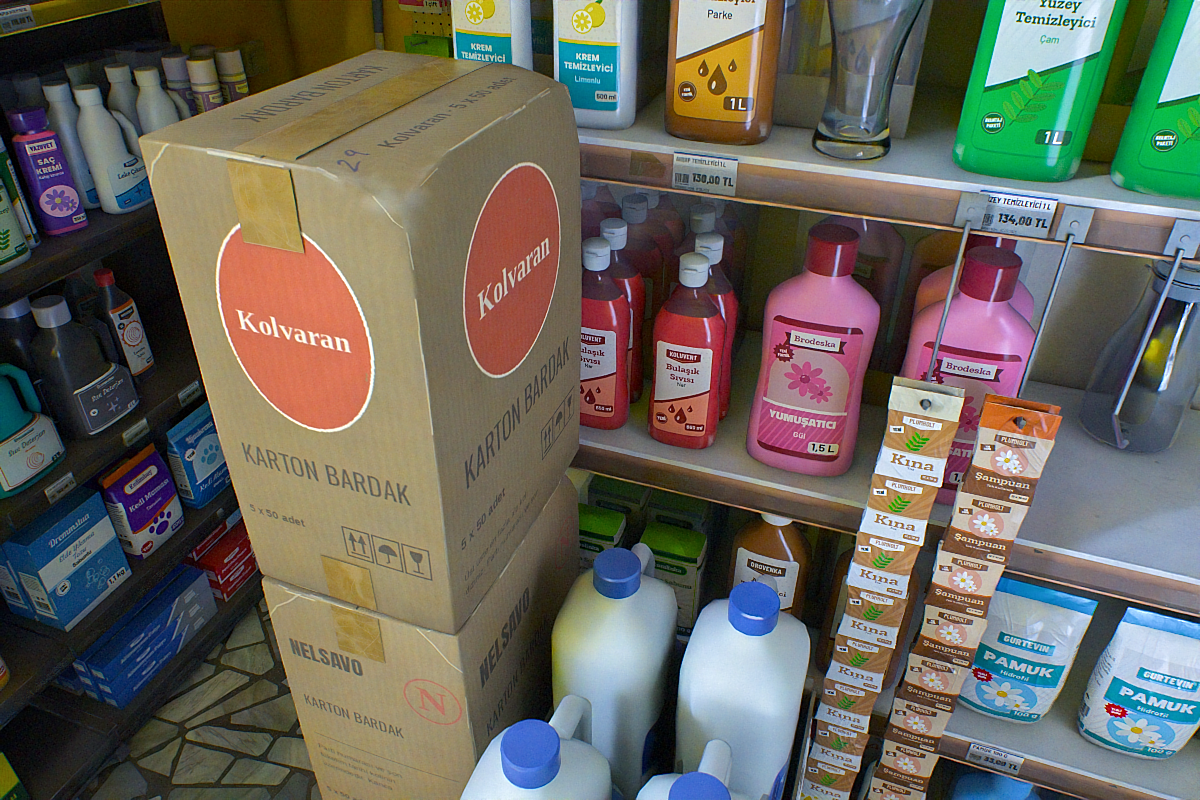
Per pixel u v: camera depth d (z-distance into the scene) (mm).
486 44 853
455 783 868
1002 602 1017
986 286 820
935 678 969
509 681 885
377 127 602
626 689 832
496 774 697
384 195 547
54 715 1950
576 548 1030
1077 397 1128
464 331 634
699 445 1024
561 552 972
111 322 1840
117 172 1689
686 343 953
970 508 843
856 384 926
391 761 884
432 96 666
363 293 576
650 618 844
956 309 849
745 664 795
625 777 909
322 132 589
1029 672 1028
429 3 2227
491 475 734
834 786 1123
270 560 782
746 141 822
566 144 743
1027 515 938
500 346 699
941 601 915
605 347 995
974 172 768
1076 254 1073
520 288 713
